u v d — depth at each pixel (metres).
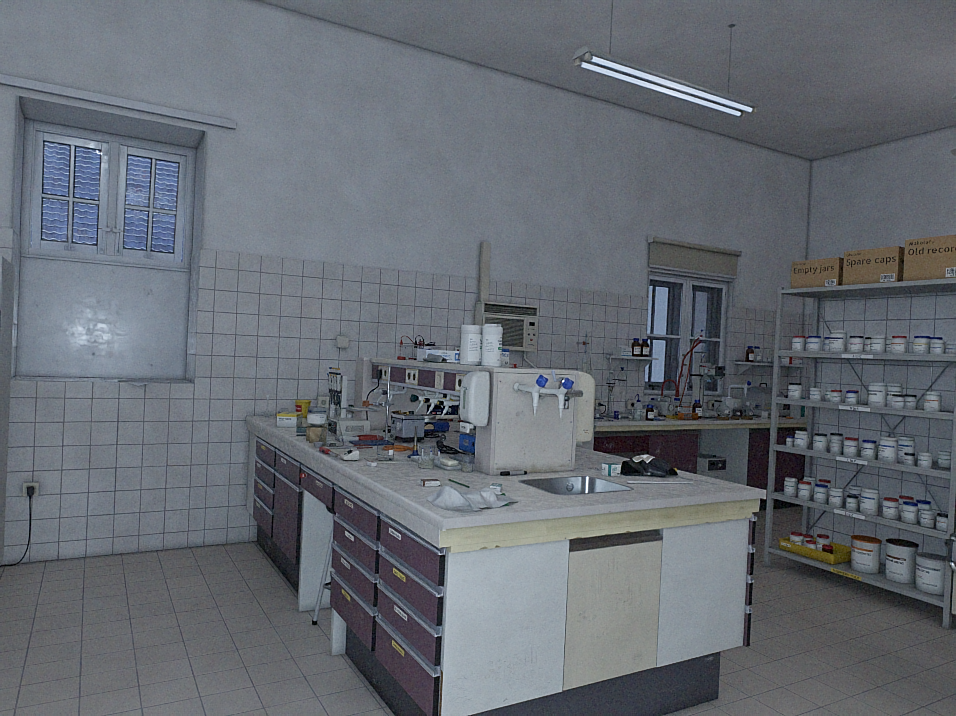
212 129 4.616
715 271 7.027
